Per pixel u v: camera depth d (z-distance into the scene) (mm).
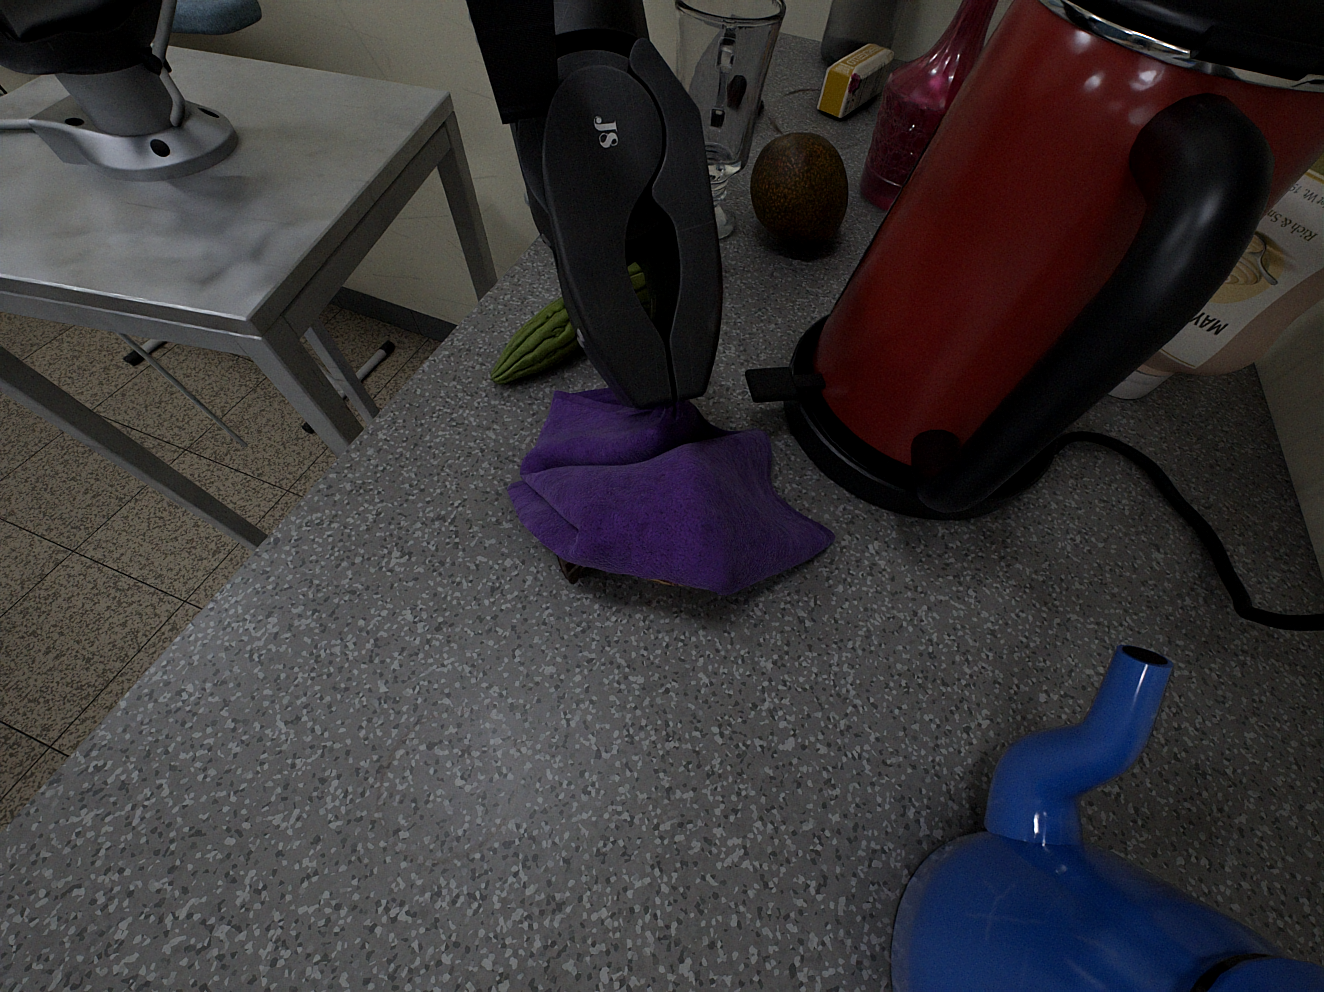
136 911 197
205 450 1340
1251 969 122
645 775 232
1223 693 269
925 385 252
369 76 972
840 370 291
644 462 243
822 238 424
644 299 360
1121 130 162
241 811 215
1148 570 304
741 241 443
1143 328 141
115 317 343
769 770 236
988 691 261
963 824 230
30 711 1013
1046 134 174
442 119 484
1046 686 264
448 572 274
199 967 190
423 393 334
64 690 1036
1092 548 309
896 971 194
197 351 1508
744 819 226
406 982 192
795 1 674
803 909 211
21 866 201
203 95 453
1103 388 158
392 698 241
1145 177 149
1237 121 133
